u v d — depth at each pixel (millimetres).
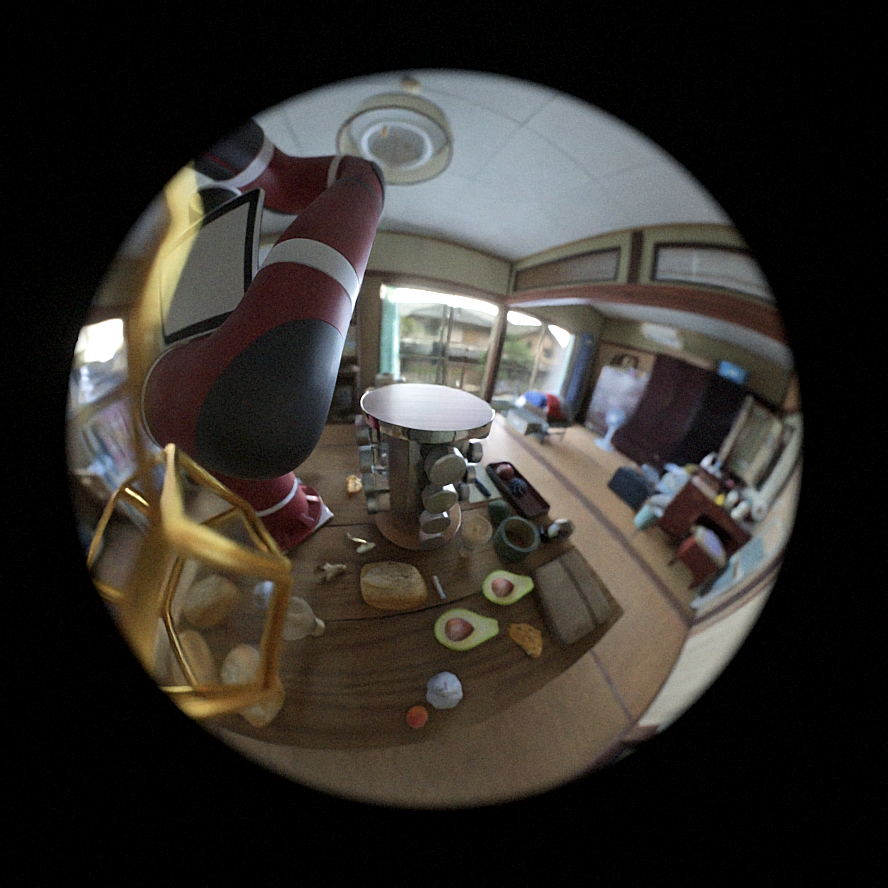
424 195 873
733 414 704
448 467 214
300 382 111
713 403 962
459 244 1681
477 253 1798
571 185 453
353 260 129
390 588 244
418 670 164
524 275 1831
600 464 2032
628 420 2359
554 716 234
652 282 603
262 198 65
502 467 566
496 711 108
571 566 286
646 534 1030
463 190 780
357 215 115
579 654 160
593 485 1636
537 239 1229
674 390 1484
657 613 474
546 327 2679
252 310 81
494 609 252
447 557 342
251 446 93
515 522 389
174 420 67
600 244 833
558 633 187
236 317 78
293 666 128
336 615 216
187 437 73
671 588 566
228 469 94
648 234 449
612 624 187
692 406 1257
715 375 879
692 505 744
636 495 1262
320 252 100
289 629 144
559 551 354
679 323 1278
